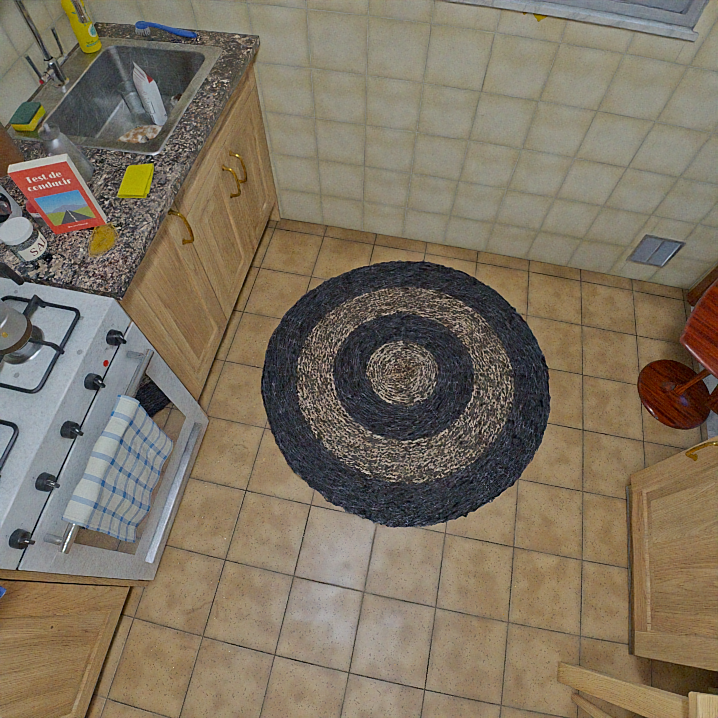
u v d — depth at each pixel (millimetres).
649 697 1007
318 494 1746
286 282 2176
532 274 2215
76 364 989
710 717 824
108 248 1123
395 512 1714
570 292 2171
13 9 1268
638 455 1823
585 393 1941
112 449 1037
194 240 1481
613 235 2005
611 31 1317
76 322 1022
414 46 1485
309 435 1842
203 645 1515
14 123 1295
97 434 1089
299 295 2144
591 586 1607
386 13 1411
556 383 1960
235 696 1450
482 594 1596
